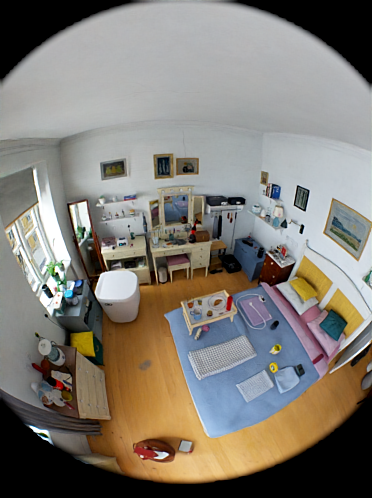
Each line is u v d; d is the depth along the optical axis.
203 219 3.078
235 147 2.518
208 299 1.731
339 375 0.847
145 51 0.290
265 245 3.140
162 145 2.259
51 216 1.827
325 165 1.417
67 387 0.639
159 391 1.351
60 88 0.357
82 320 1.519
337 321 1.169
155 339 2.046
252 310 1.774
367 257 0.961
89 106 0.820
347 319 1.125
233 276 3.165
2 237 0.724
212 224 3.179
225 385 1.044
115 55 0.269
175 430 0.842
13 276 0.826
